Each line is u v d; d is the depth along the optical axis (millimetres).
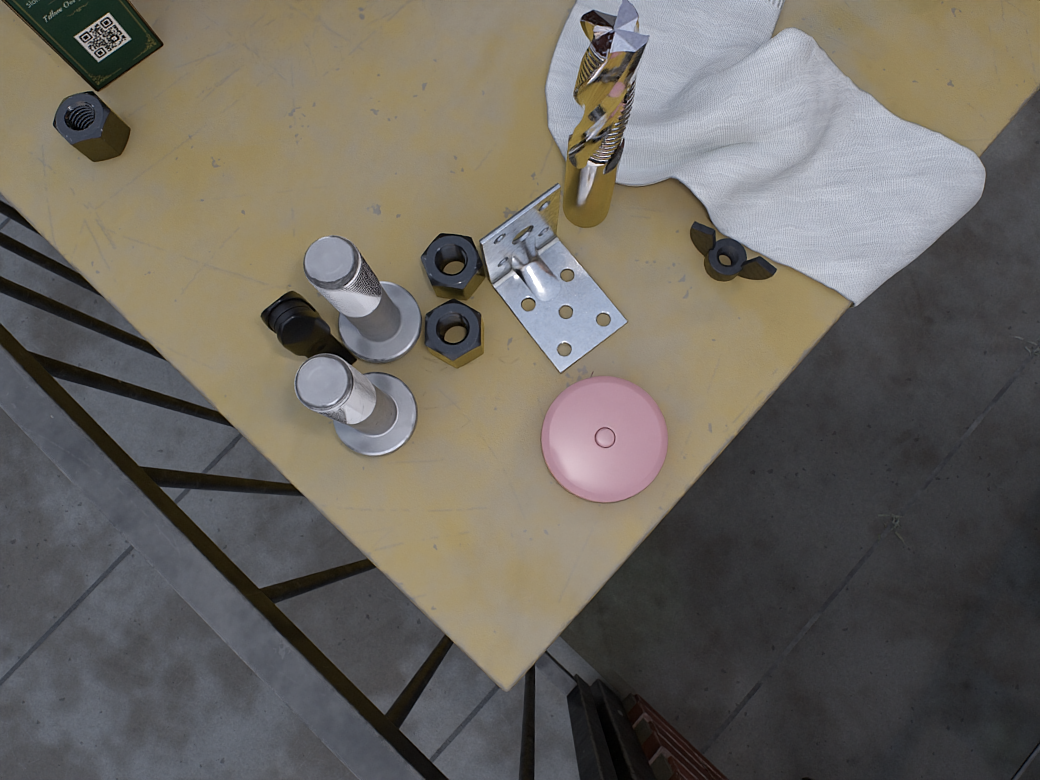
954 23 331
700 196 296
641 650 1176
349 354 304
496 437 303
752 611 1184
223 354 310
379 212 319
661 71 324
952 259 1274
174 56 332
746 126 294
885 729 1153
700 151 308
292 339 265
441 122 326
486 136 324
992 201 1290
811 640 1176
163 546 394
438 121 326
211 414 719
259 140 325
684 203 319
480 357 309
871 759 1146
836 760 1146
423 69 330
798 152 299
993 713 1155
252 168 323
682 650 1175
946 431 1227
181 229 319
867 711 1158
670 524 1207
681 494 299
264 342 311
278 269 316
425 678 542
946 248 1277
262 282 315
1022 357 1245
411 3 335
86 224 320
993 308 1259
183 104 328
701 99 302
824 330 309
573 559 295
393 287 297
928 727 1153
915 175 316
